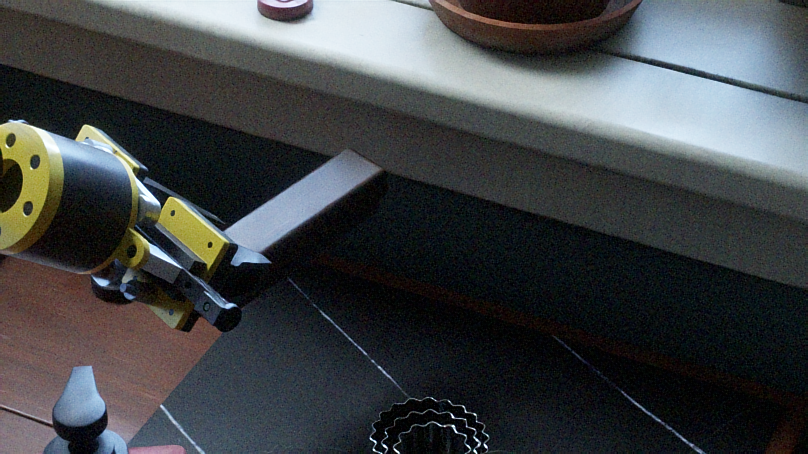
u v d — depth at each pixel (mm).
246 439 993
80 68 1149
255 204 1170
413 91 977
